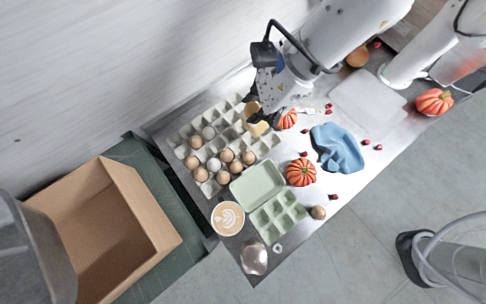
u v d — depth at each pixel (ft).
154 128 2.116
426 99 2.155
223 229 1.705
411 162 5.079
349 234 4.531
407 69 2.141
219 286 4.195
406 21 2.237
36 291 0.873
